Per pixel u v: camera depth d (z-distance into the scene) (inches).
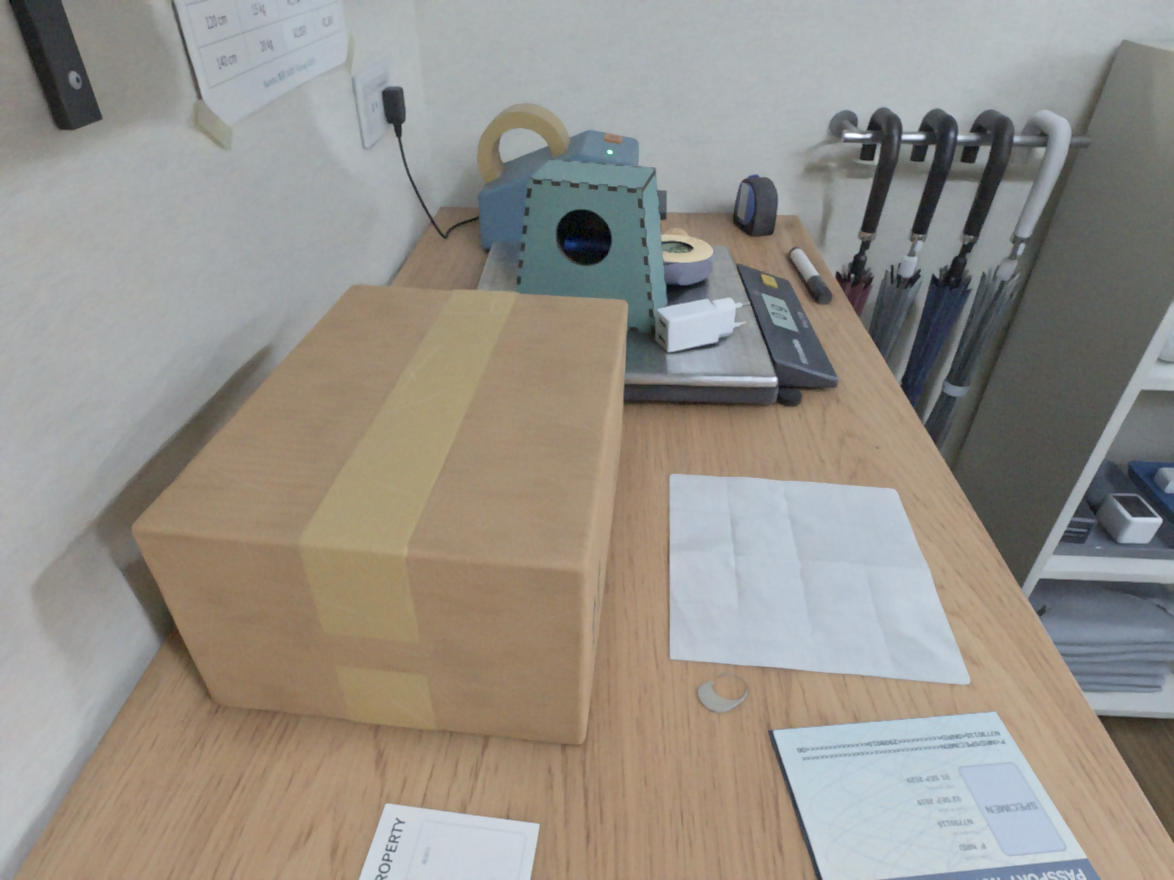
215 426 19.38
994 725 14.85
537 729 14.24
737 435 23.37
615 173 24.26
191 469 13.45
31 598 13.29
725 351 24.69
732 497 20.75
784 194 41.43
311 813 13.36
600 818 13.34
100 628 15.16
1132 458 50.02
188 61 17.60
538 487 13.12
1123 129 35.46
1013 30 36.25
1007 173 40.23
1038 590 48.58
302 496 12.85
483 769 14.09
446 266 34.52
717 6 36.22
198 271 18.33
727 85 38.28
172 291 17.27
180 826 13.15
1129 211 34.86
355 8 28.63
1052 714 15.20
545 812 13.42
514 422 14.81
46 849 12.80
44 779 13.76
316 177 25.42
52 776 13.96
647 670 15.99
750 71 37.84
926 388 48.42
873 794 13.65
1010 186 40.63
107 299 15.04
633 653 16.36
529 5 36.55
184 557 12.45
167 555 12.47
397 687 13.93
